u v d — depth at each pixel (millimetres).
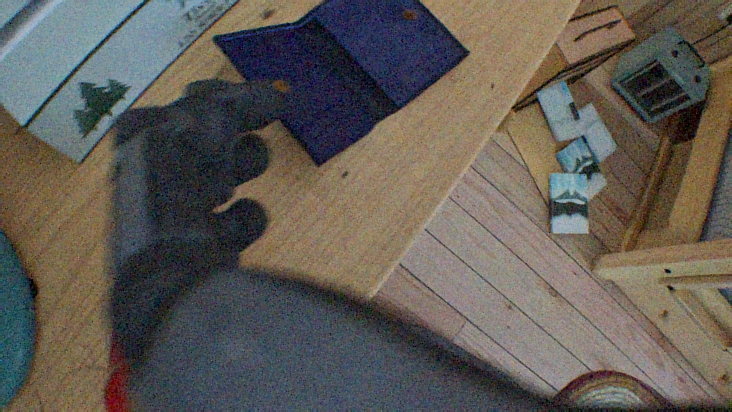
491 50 362
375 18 333
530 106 1428
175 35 280
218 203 120
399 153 323
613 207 1419
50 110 209
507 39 368
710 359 1212
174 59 302
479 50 359
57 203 266
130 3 220
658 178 1439
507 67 361
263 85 113
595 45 1056
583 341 1286
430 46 334
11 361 217
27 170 265
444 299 1227
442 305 1222
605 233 1389
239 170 124
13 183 261
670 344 1359
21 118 194
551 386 1240
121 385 142
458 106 342
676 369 1343
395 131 326
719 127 1139
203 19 298
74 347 248
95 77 230
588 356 1279
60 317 250
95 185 275
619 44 1069
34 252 255
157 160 65
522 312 1266
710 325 1020
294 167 305
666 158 1471
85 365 247
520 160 1376
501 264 1285
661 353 1342
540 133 1413
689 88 1241
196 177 68
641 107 1483
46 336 245
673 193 1314
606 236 1387
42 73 201
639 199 1442
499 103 351
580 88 1503
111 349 164
